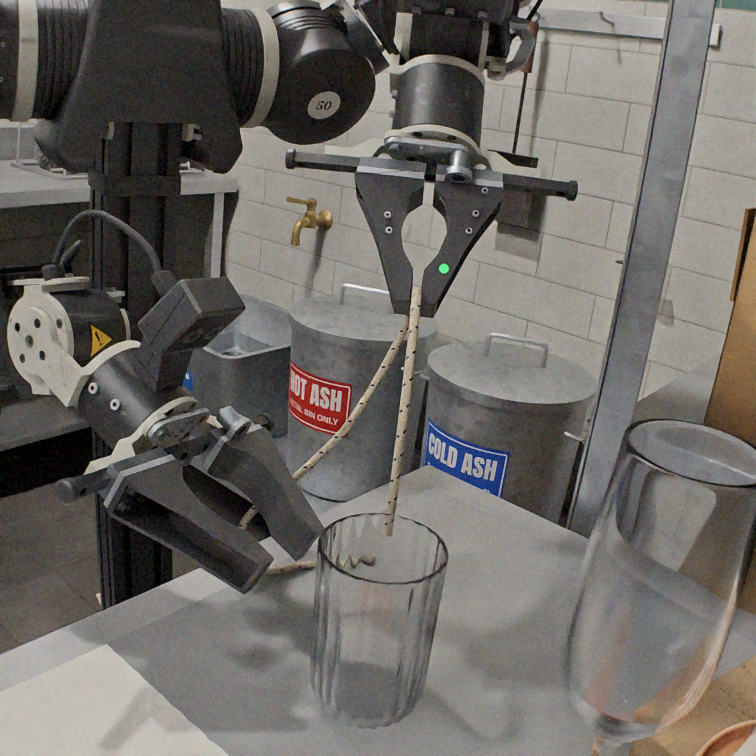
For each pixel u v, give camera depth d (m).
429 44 0.478
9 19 0.507
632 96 1.502
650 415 0.665
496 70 0.517
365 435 1.666
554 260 1.696
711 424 0.635
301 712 0.413
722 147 1.408
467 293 1.864
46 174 2.035
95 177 0.624
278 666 0.445
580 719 0.426
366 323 1.634
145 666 0.430
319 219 2.082
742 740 0.366
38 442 2.440
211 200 2.292
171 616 0.475
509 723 0.420
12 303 0.513
